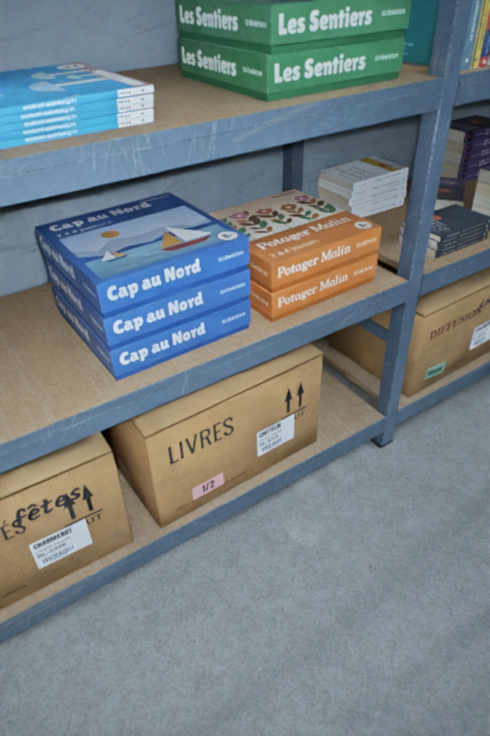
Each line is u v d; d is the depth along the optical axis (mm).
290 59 798
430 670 1005
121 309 847
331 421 1376
